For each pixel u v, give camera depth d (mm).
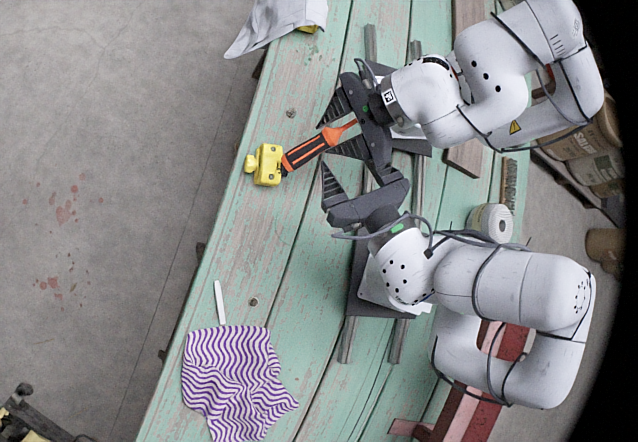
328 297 763
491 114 371
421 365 754
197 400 725
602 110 918
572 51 290
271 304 763
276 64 788
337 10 796
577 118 322
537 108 396
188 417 751
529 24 288
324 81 786
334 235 532
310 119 782
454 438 629
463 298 365
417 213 750
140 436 749
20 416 1353
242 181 775
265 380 718
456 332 460
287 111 778
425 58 430
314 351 757
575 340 259
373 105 515
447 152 759
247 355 728
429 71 422
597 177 1217
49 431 1388
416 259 453
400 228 482
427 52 792
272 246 769
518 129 431
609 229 1322
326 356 757
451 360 443
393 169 569
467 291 359
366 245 741
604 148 1032
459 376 422
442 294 395
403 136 747
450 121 422
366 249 741
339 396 752
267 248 769
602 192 1314
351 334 740
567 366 258
